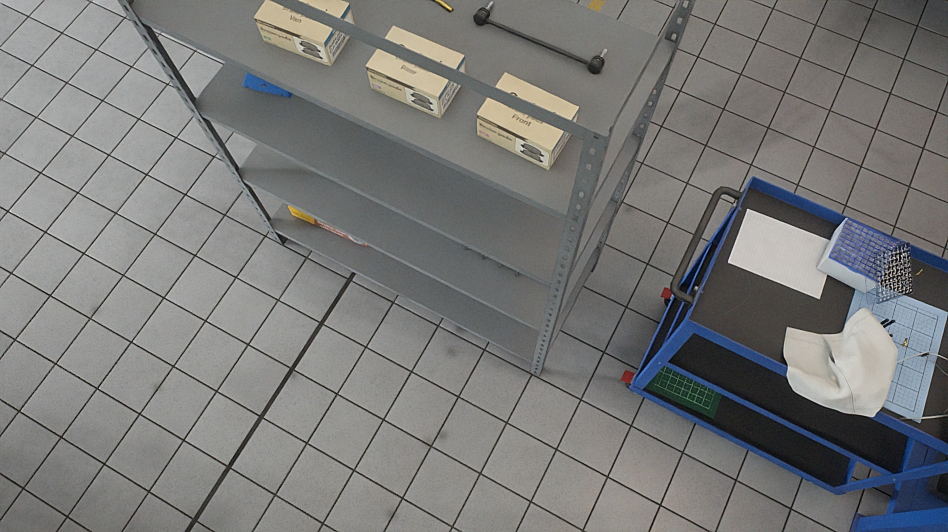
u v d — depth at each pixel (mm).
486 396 2609
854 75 3090
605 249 2812
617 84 1563
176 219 2889
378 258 2661
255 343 2696
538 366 2505
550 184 1476
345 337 2699
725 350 2145
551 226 1860
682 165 2943
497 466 2519
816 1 3238
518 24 1626
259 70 1591
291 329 2713
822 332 1791
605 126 1524
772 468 2501
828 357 1765
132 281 2794
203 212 2899
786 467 2352
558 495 2480
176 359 2678
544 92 1465
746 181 2912
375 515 2465
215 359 2675
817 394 1712
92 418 2602
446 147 1512
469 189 1903
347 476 2514
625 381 2522
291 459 2538
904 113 3017
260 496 2494
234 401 2618
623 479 2496
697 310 1817
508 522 2450
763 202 1925
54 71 3163
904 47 3139
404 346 2682
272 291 2770
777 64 3117
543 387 2618
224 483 2512
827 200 2875
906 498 2269
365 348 2683
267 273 2798
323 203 2321
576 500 2473
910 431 1679
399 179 1917
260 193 2926
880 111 3022
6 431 2590
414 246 2261
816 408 2078
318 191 2337
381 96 1561
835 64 3112
